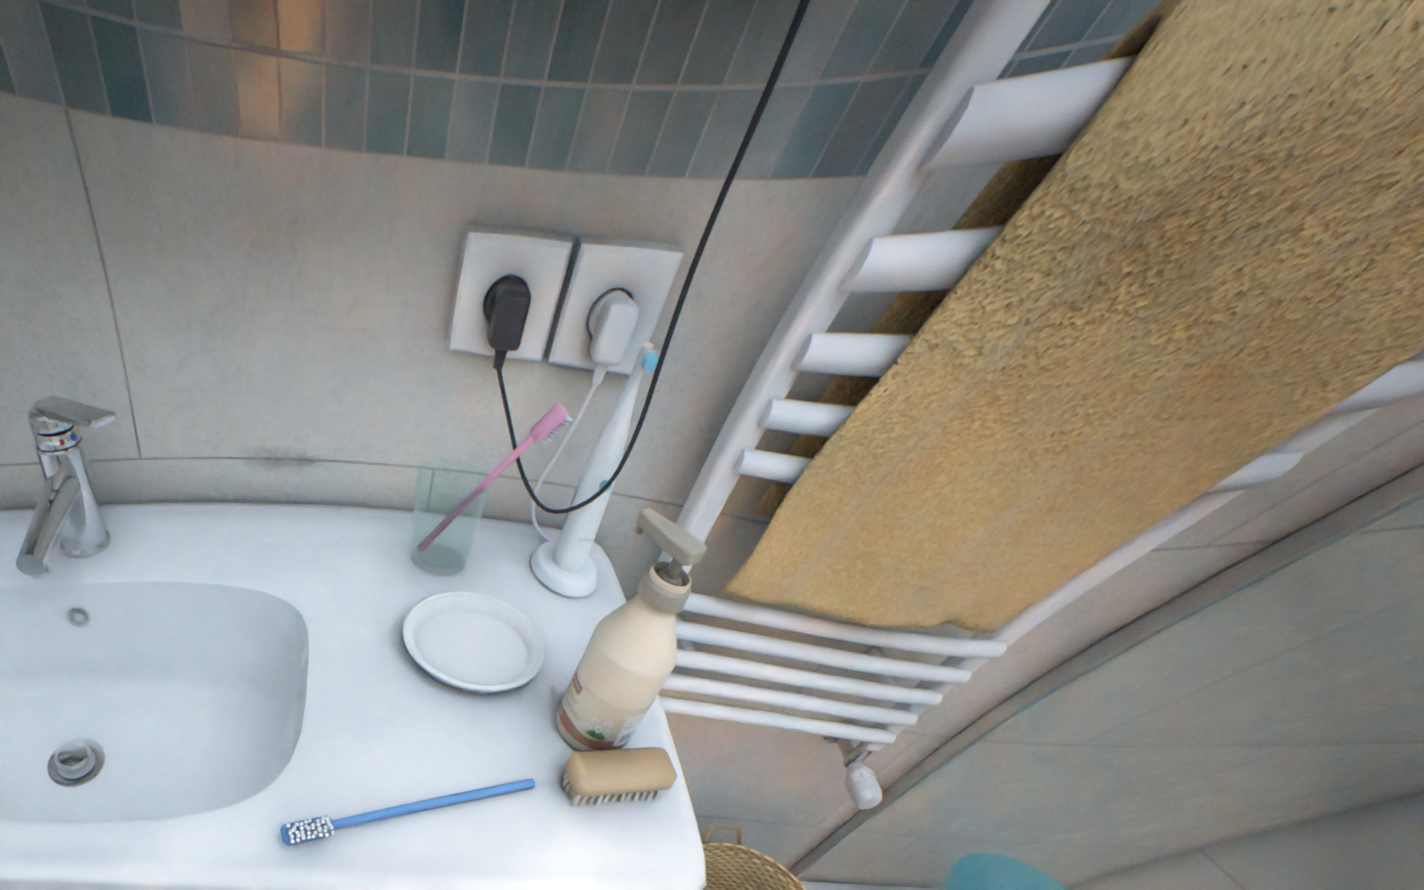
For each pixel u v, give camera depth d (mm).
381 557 620
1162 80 347
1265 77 351
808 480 496
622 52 370
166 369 522
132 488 633
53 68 378
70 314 478
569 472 608
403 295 468
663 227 427
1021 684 821
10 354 503
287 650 624
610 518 653
